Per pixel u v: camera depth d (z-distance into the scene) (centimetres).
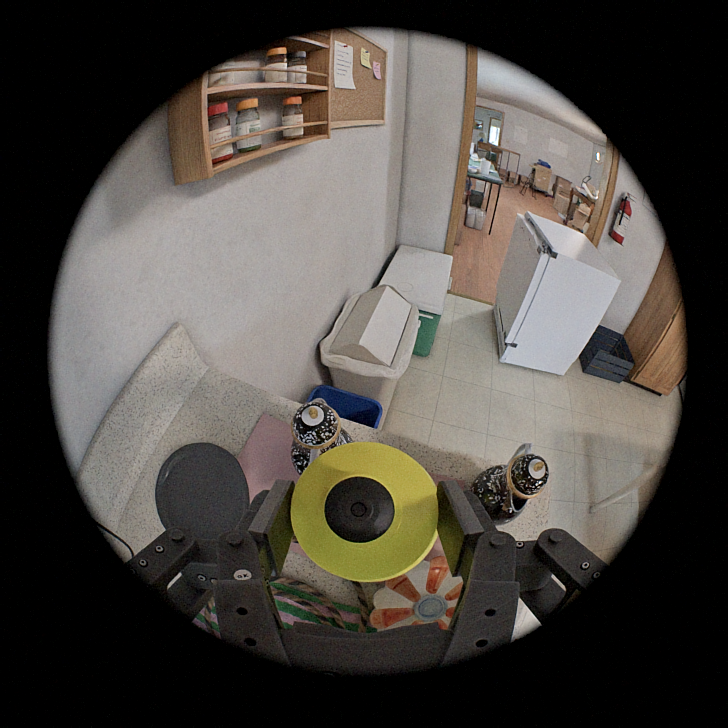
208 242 41.0
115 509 24.2
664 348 110.5
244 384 43.7
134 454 30.6
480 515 8.1
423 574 23.5
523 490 21.4
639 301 138.8
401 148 140.6
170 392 38.4
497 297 194.6
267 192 51.4
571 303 121.7
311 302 90.4
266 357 71.9
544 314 132.6
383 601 20.9
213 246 42.6
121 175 18.5
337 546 8.2
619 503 94.6
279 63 27.0
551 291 121.8
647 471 62.5
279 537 7.8
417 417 143.2
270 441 36.9
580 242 124.5
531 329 142.2
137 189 22.6
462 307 204.8
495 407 146.8
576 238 128.0
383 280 155.0
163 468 31.0
